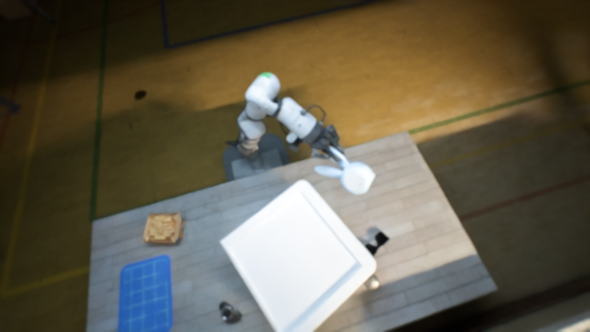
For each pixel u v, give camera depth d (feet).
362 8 8.758
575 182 5.861
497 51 7.691
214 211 3.536
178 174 6.291
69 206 6.029
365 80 7.379
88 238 5.689
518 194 5.789
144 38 8.476
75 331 4.927
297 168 3.775
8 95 7.595
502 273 5.109
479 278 3.070
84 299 5.163
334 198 3.558
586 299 4.256
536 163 6.097
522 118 6.649
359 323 2.914
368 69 7.556
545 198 5.729
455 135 6.499
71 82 7.735
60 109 7.299
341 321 2.928
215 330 2.932
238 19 8.730
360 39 8.111
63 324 4.985
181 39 8.394
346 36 8.191
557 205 5.653
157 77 7.704
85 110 7.253
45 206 6.049
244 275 2.416
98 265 3.281
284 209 2.704
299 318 2.273
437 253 3.206
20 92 7.630
